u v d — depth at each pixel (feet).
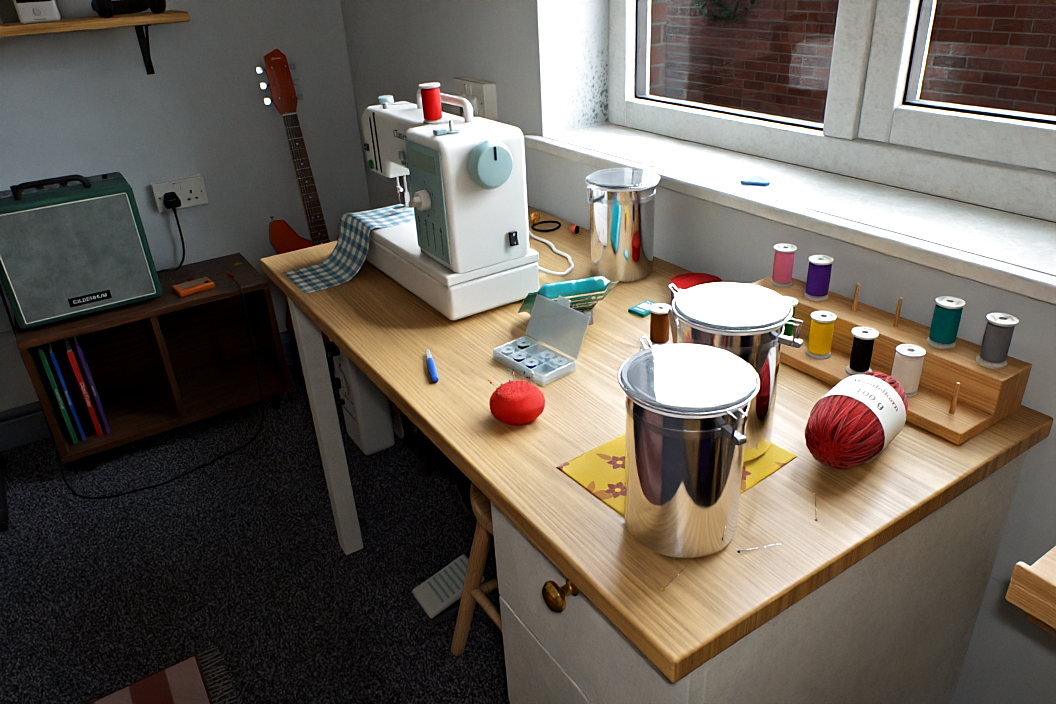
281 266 4.851
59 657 5.251
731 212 4.134
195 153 7.589
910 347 3.004
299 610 5.523
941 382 3.034
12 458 7.443
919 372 2.983
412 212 4.783
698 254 4.447
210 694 4.888
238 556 6.046
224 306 8.214
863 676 2.918
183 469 7.137
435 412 3.206
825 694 2.775
